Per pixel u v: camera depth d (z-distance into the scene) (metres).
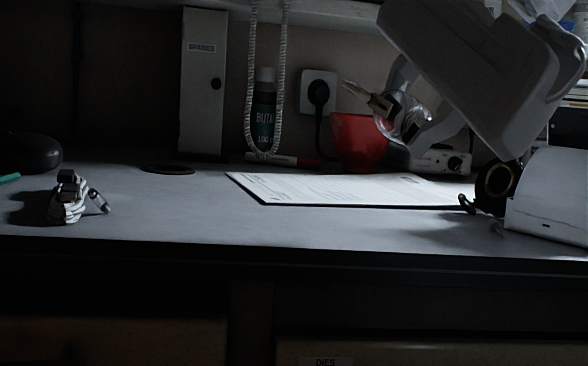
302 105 1.070
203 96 0.926
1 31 1.012
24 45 1.021
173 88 1.071
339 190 0.756
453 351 0.538
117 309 0.637
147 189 0.666
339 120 0.945
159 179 0.738
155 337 0.490
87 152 0.919
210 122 0.933
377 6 0.888
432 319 0.556
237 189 0.719
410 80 0.547
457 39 0.493
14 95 1.028
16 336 0.471
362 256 0.491
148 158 0.915
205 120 0.931
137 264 0.460
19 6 1.012
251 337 0.526
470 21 0.494
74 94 1.031
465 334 0.781
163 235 0.479
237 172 0.838
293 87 1.108
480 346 0.543
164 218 0.537
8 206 0.528
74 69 1.026
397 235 0.556
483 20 0.475
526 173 0.619
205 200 0.635
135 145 1.072
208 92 0.926
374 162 0.963
